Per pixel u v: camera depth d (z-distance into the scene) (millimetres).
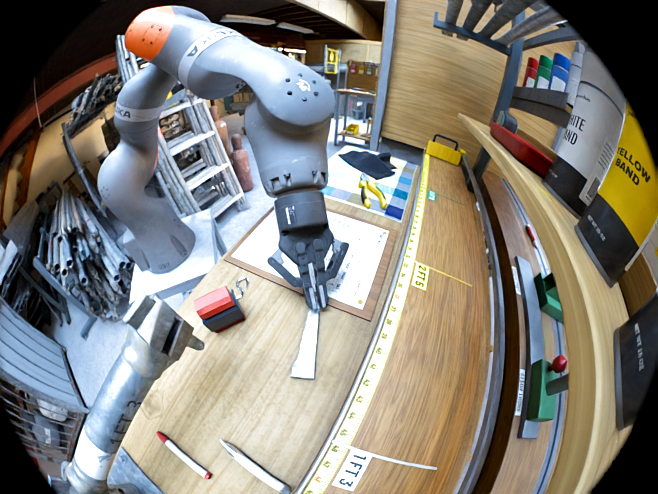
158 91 237
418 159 974
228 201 1591
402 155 1002
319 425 233
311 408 248
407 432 207
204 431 208
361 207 519
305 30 2496
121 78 538
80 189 2215
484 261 430
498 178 682
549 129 397
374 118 849
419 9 308
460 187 619
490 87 463
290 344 306
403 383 251
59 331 794
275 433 222
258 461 193
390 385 251
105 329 964
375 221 489
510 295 319
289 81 172
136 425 181
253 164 2389
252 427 224
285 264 393
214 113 1332
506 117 235
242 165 1716
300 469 191
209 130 1288
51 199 1458
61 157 1321
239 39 158
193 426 209
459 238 441
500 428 177
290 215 265
